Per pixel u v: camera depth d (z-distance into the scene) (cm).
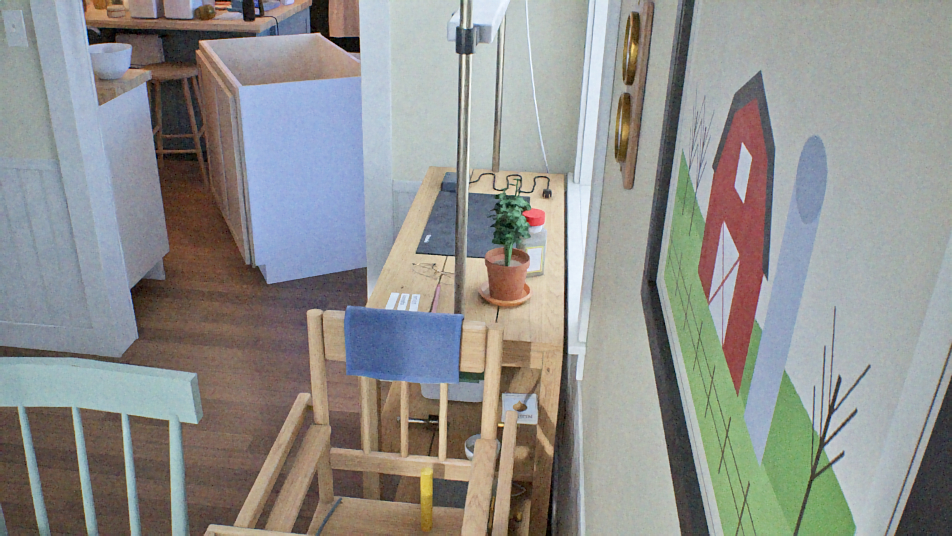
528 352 155.5
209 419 266.6
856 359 23.0
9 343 300.1
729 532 35.5
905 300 20.1
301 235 350.4
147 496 232.9
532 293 168.9
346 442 258.7
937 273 18.5
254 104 318.1
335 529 146.0
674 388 50.5
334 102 332.1
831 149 26.2
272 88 318.6
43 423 260.9
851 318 23.6
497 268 163.0
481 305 166.4
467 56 132.3
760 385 32.6
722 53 44.2
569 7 229.0
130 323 304.1
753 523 32.0
